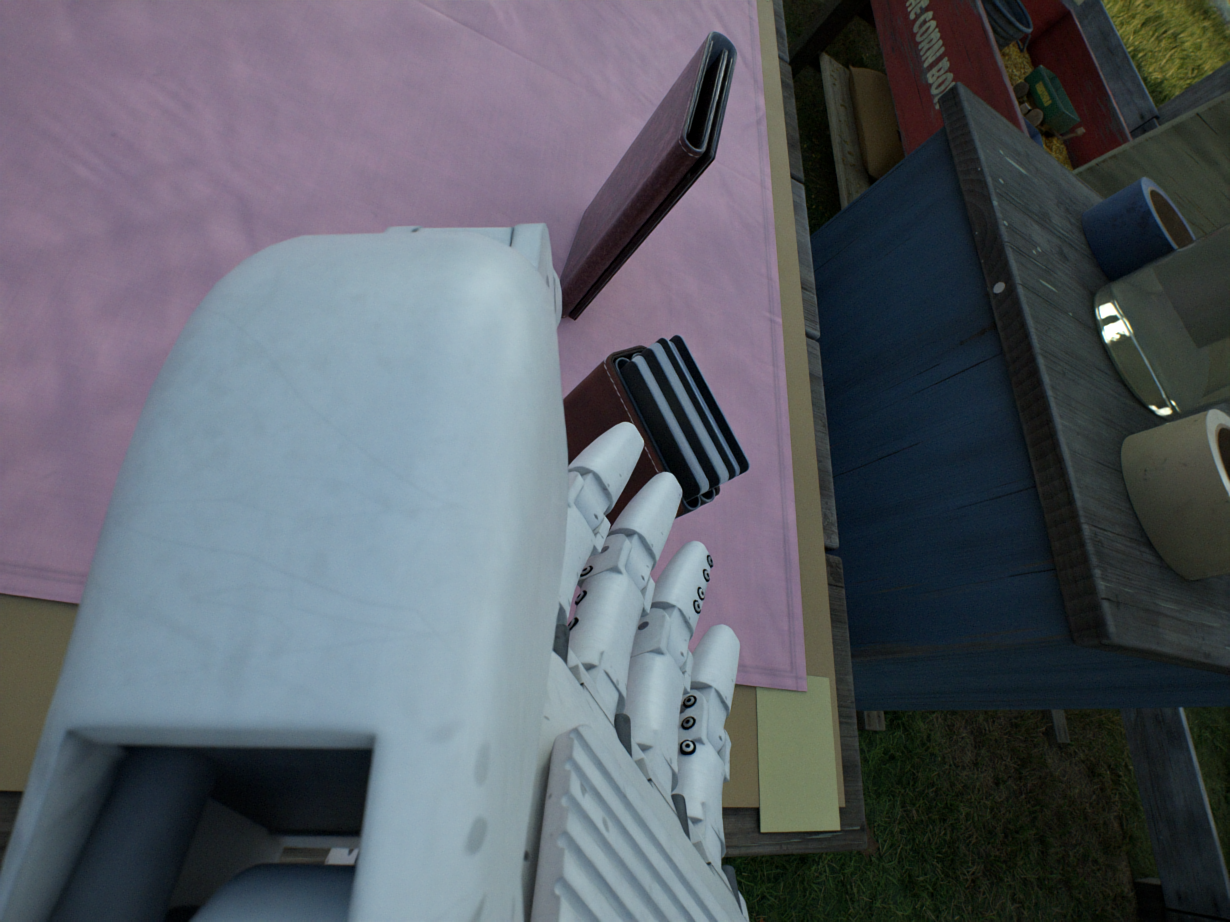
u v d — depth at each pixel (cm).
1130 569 36.1
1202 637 37.9
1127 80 206.4
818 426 39.3
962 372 46.0
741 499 33.4
